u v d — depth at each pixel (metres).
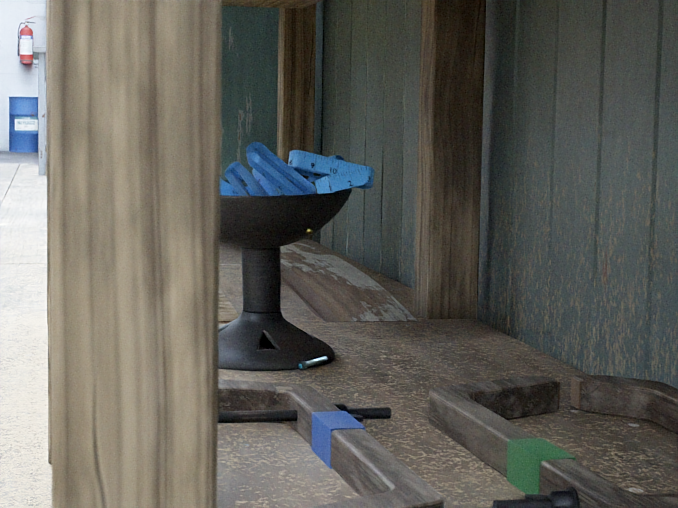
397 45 2.364
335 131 2.871
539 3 1.685
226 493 0.979
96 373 0.586
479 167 1.835
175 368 0.592
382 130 2.471
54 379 0.584
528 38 1.724
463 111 1.823
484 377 1.436
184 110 0.582
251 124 3.135
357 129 2.669
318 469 1.050
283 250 2.412
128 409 0.590
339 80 2.831
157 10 0.576
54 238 0.578
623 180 1.442
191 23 0.579
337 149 2.852
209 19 0.580
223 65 3.109
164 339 0.590
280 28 2.981
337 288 2.000
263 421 1.159
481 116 1.829
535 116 1.700
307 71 2.962
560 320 1.619
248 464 1.061
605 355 1.489
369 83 2.569
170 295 0.589
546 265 1.664
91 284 0.581
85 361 0.584
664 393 1.214
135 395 0.590
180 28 0.578
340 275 2.108
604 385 1.260
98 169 0.577
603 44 1.497
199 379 0.595
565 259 1.603
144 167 0.581
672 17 1.328
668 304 1.338
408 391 1.355
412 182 2.270
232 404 1.204
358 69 2.659
